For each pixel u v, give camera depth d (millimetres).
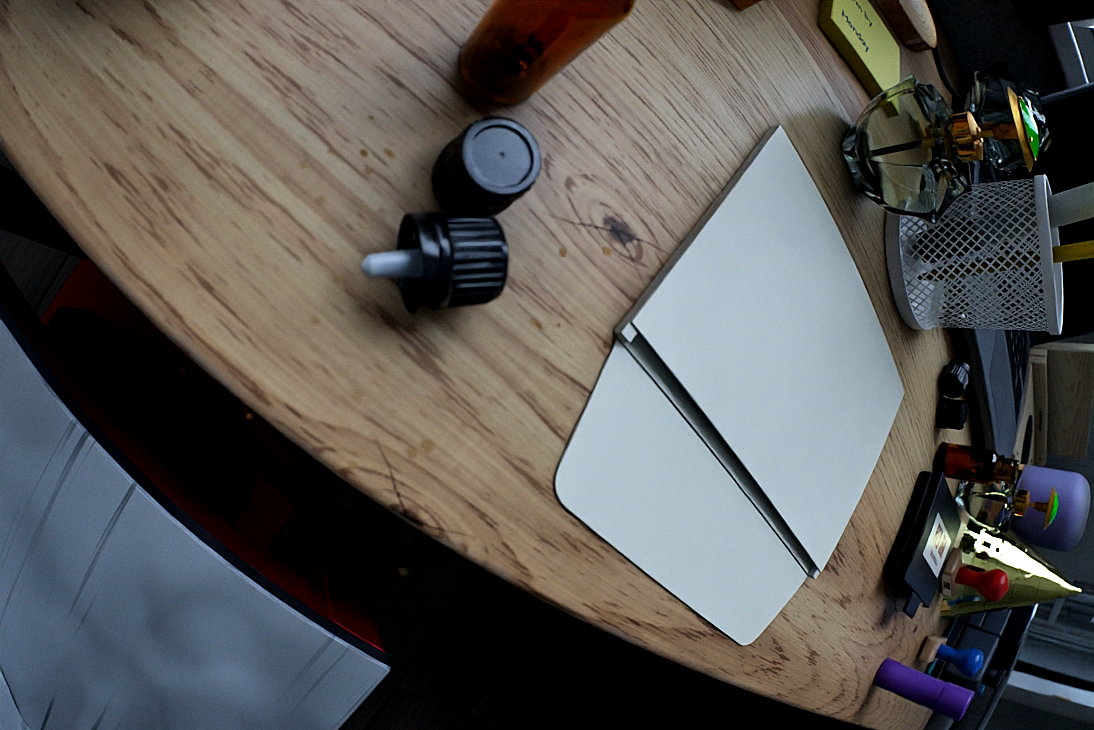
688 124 152
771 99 173
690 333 148
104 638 140
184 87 83
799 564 198
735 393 159
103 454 146
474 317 123
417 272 103
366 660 204
